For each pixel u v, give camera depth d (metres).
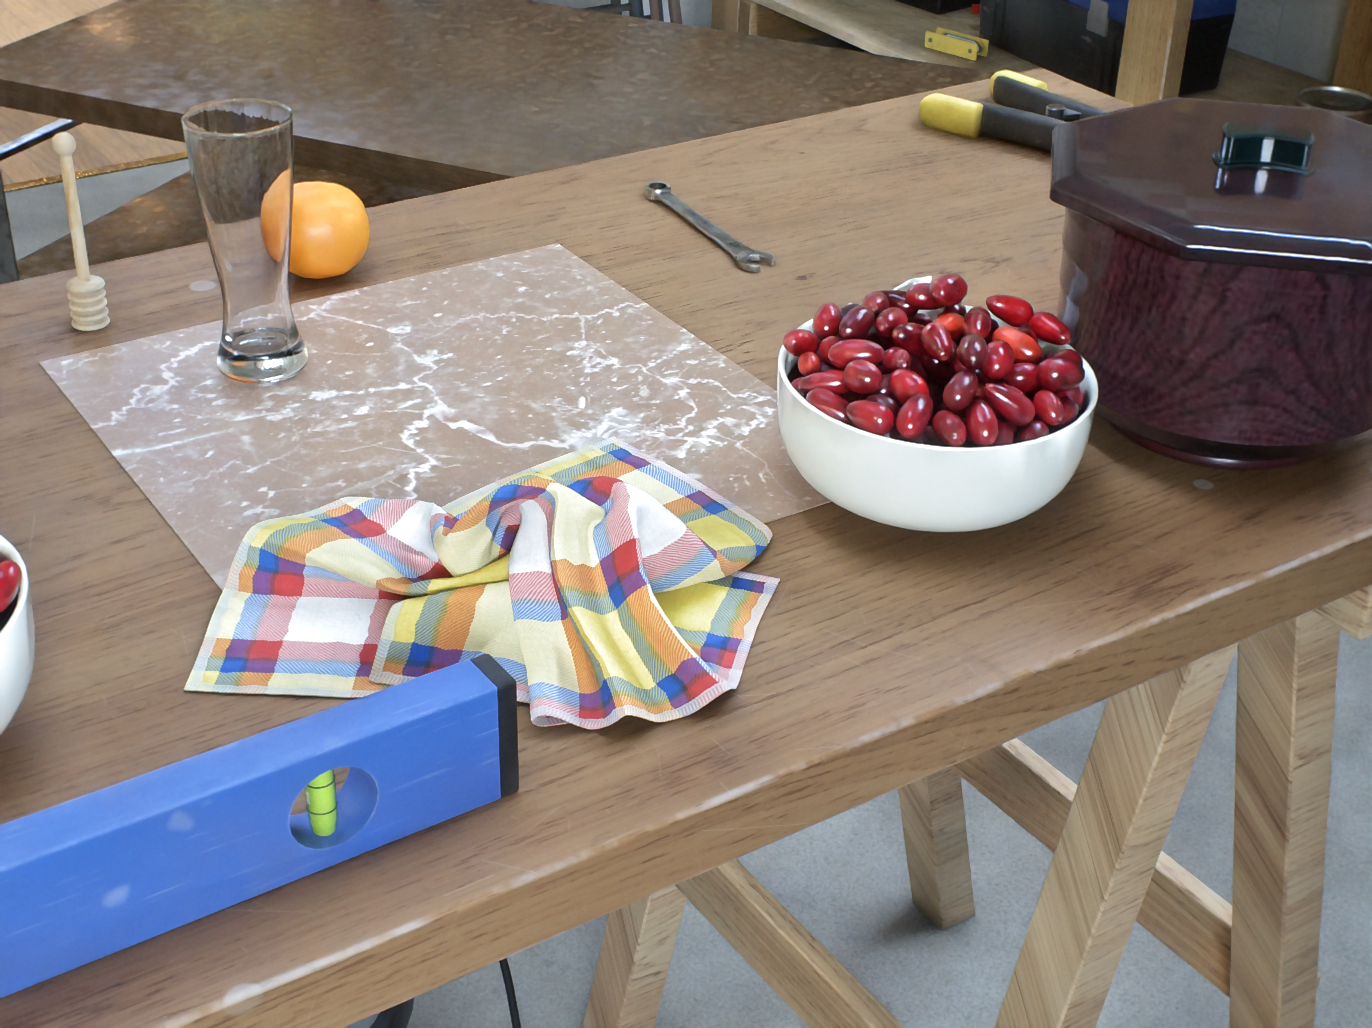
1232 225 0.848
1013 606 0.831
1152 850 1.089
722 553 0.841
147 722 0.747
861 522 0.889
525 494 0.778
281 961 0.637
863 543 0.873
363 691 0.766
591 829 0.698
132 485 0.904
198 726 0.746
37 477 0.908
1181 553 0.872
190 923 0.652
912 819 1.654
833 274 1.133
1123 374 0.913
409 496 0.899
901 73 2.406
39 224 3.056
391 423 0.960
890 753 0.761
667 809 0.709
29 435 0.943
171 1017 0.615
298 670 0.776
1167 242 0.849
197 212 2.692
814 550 0.867
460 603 0.787
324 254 1.083
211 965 0.635
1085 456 0.948
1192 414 0.900
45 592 0.824
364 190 2.777
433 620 0.782
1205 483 0.928
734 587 0.837
